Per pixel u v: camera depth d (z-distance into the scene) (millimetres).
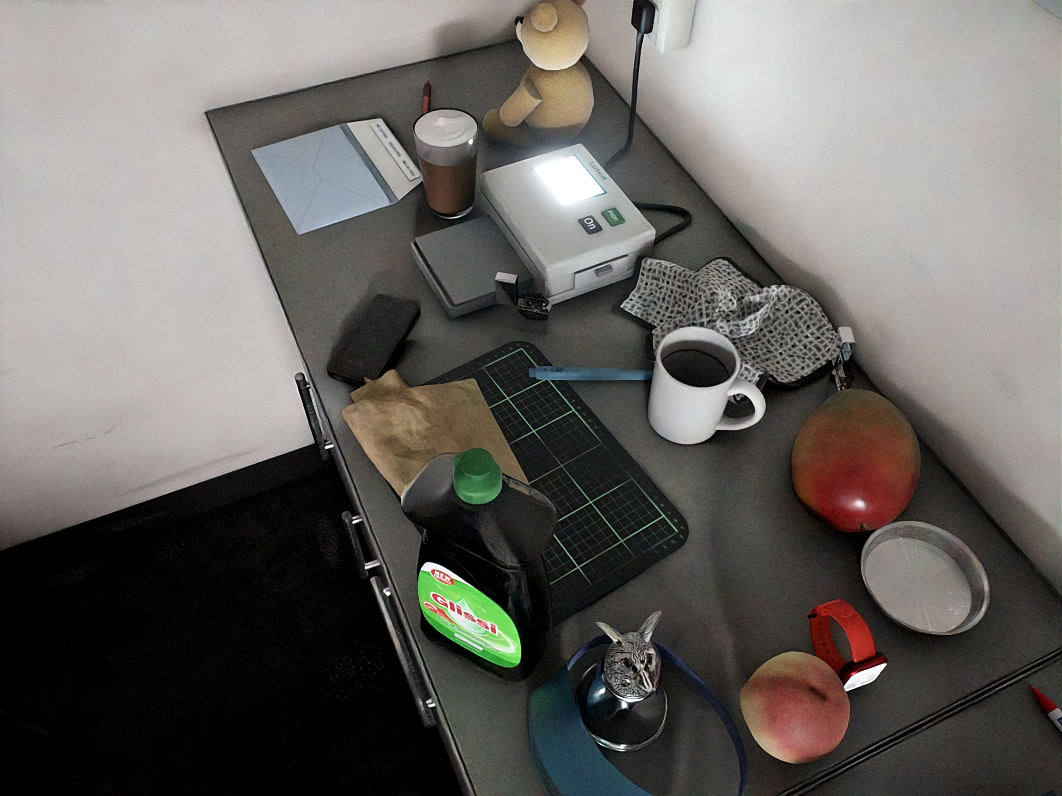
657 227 1093
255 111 1224
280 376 1676
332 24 1209
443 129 1014
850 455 777
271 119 1213
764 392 938
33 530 1704
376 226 1086
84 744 1589
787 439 902
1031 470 786
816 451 795
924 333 852
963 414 840
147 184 1269
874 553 811
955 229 775
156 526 1847
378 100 1244
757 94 970
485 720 726
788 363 958
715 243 1077
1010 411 785
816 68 870
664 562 815
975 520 848
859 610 790
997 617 788
